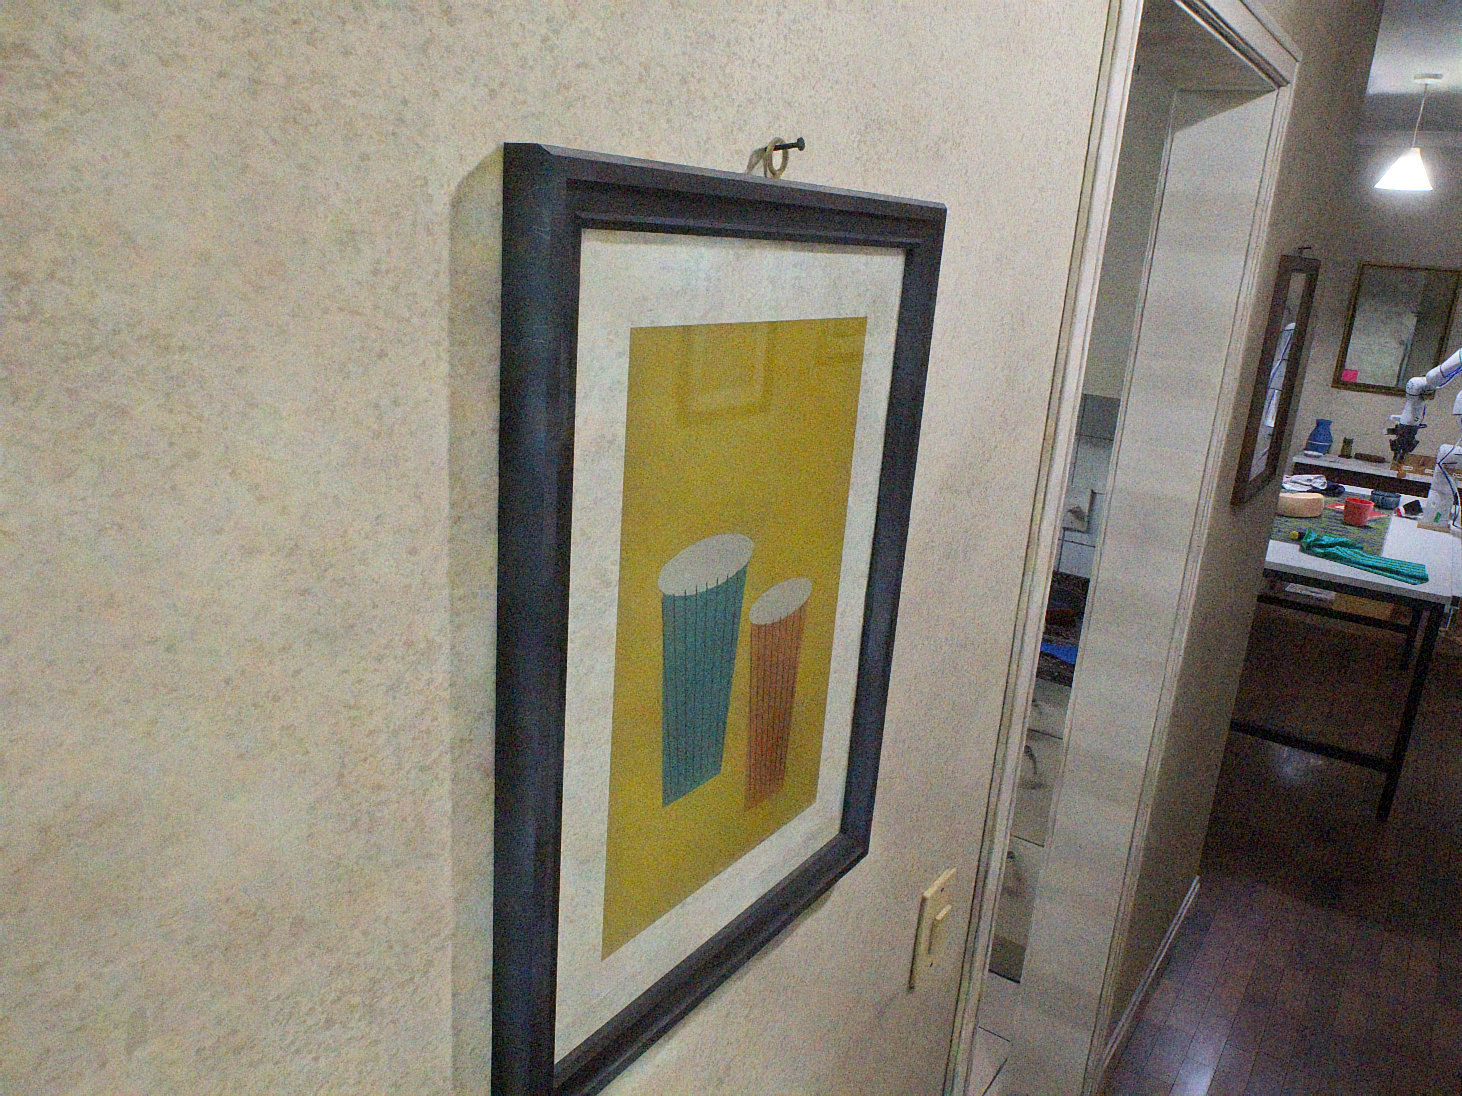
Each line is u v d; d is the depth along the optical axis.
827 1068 1.050
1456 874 3.527
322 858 0.481
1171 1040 2.682
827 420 0.751
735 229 0.596
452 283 0.471
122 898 0.406
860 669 0.880
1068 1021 2.316
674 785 0.691
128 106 0.348
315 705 0.460
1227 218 1.852
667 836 0.697
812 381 0.722
